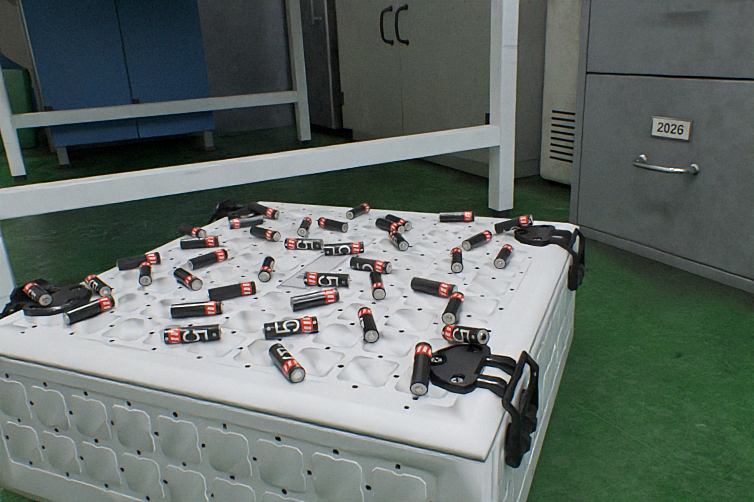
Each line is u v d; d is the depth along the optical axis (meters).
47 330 0.618
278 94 2.540
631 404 0.772
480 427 0.442
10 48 3.752
